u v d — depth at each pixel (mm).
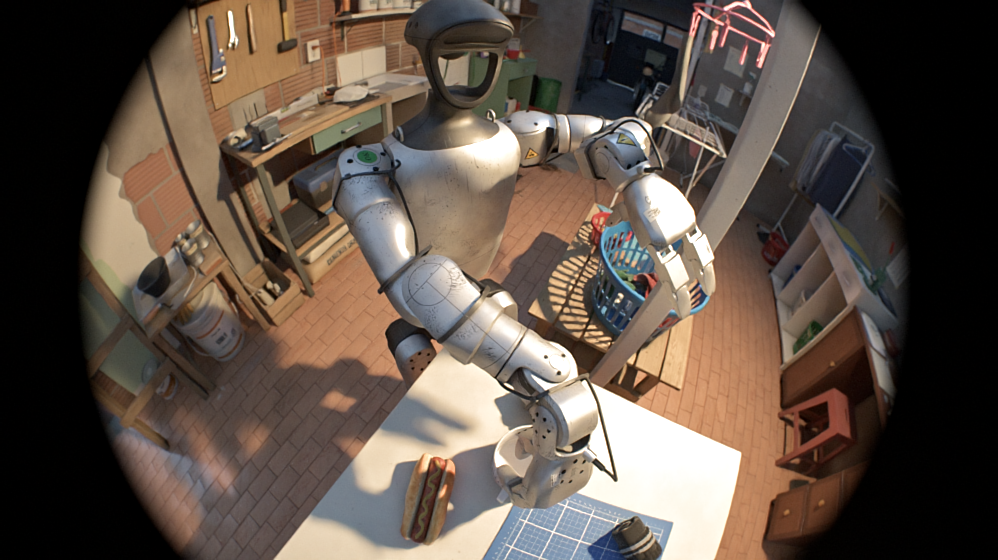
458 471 449
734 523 868
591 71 5733
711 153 2729
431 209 406
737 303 1819
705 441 491
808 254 1695
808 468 944
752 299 1867
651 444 493
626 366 1220
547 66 3080
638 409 541
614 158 330
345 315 1490
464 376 564
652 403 1322
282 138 890
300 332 1387
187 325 905
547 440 261
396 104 1805
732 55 1876
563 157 2848
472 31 257
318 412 1148
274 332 1361
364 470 426
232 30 689
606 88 5701
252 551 654
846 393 883
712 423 1243
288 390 1184
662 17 4521
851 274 950
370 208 317
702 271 335
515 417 521
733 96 2167
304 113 1147
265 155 905
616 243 1081
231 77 855
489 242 535
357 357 1352
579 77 5262
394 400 1244
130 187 623
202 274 914
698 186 2965
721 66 2035
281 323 1393
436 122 372
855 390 831
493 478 446
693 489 425
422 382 547
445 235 451
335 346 1370
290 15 904
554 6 2489
